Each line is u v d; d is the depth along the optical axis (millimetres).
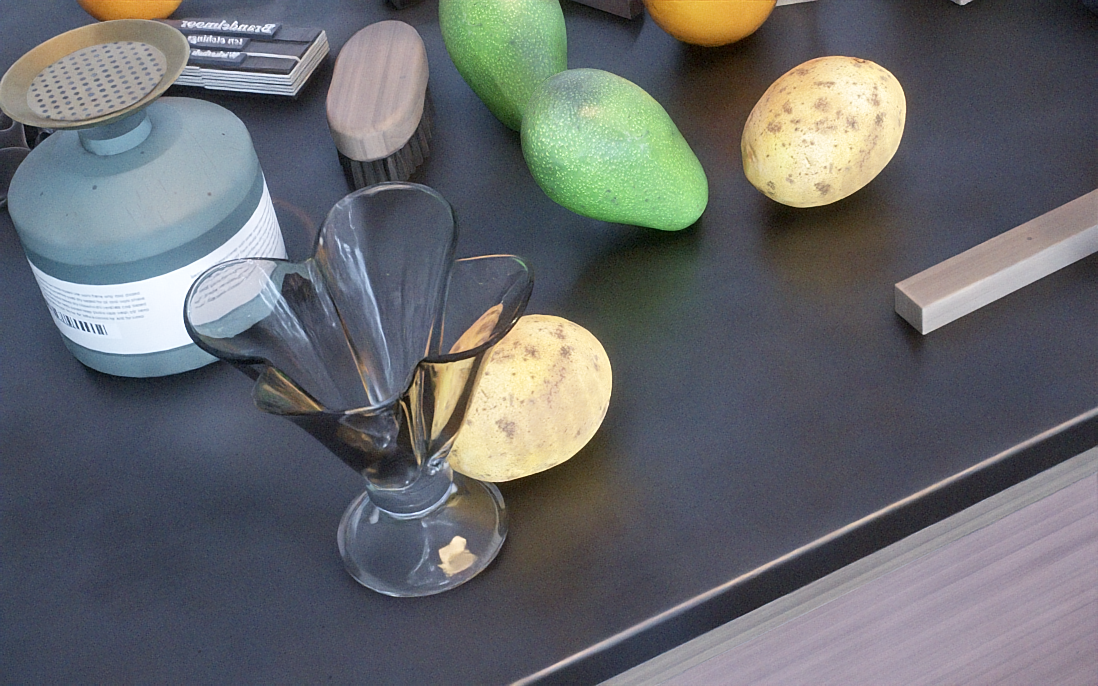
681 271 828
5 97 779
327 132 964
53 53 807
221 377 821
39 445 804
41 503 774
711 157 893
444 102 969
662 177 818
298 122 976
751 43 968
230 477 768
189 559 735
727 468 728
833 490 710
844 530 694
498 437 703
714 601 682
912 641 821
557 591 691
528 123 814
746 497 714
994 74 911
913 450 720
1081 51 915
